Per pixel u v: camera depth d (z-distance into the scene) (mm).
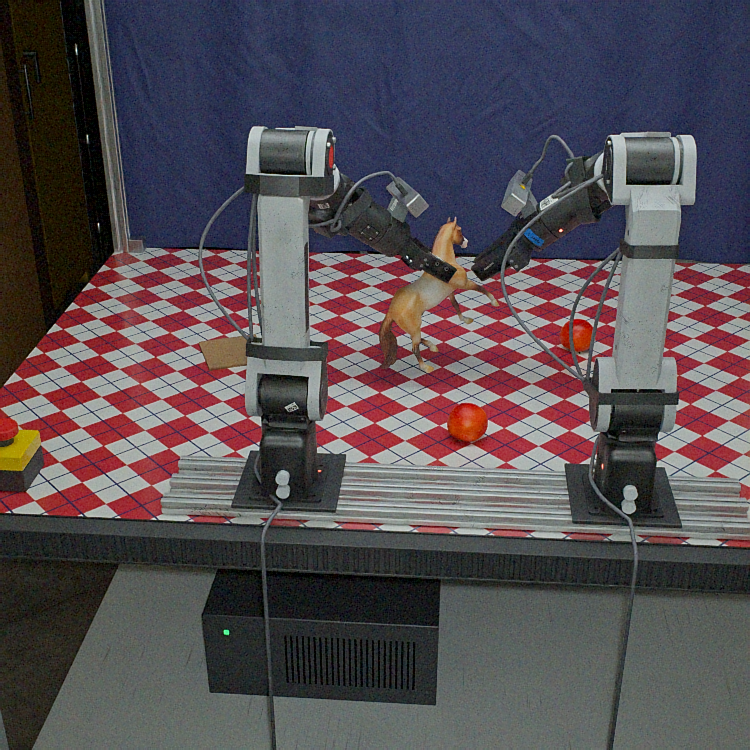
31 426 1530
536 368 1691
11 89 2848
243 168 2085
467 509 1311
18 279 2808
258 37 1968
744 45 1909
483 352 1742
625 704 1869
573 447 1478
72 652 2320
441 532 1301
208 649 1847
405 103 2004
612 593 2138
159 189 2116
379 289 1977
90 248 4131
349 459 1450
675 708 1861
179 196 2125
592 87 1959
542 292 1964
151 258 2119
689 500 1332
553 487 1377
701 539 1288
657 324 1209
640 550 1274
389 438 1500
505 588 2152
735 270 2060
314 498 1313
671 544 1282
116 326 1833
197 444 1486
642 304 1198
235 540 1293
